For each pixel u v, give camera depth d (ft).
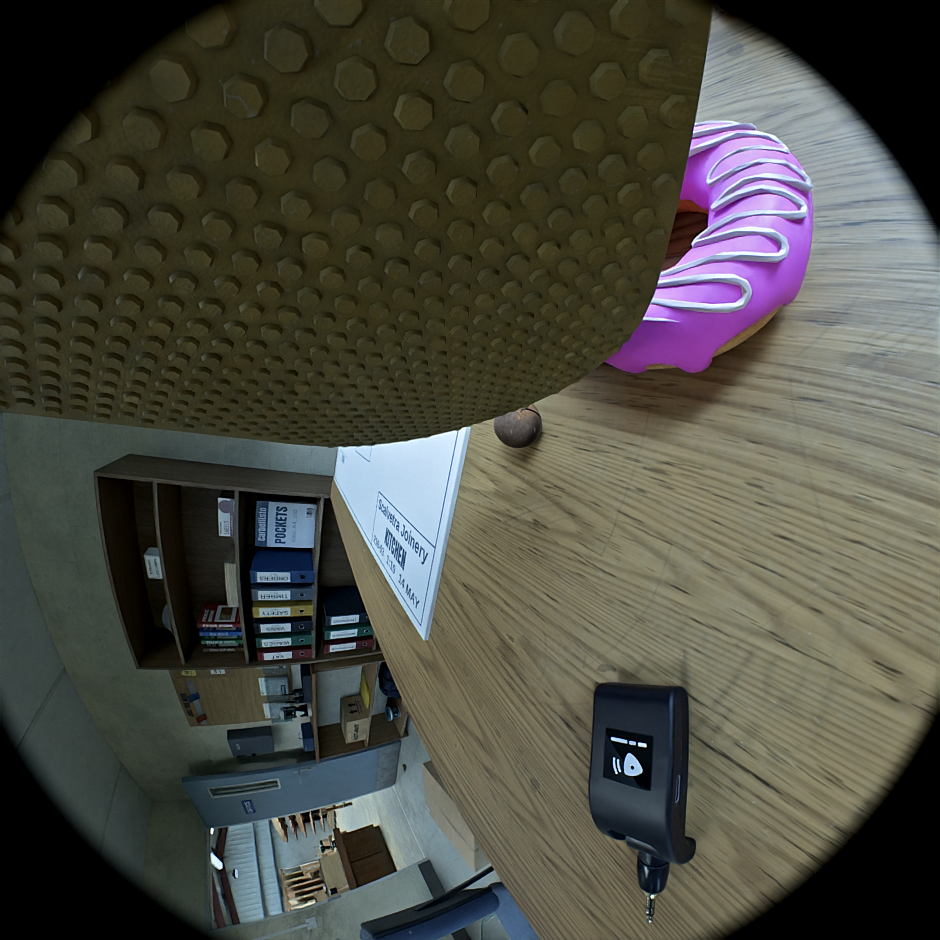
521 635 0.463
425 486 0.803
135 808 3.043
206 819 4.003
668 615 0.276
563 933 0.209
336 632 4.844
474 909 1.188
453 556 0.672
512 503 0.524
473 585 0.594
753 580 0.209
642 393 0.335
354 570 1.502
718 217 0.169
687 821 0.178
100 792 2.268
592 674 0.340
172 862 2.702
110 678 3.219
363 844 8.054
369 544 1.229
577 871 0.250
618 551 0.344
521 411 0.435
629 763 0.209
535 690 0.416
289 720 5.641
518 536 0.501
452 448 0.699
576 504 0.408
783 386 0.198
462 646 0.601
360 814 12.292
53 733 1.825
